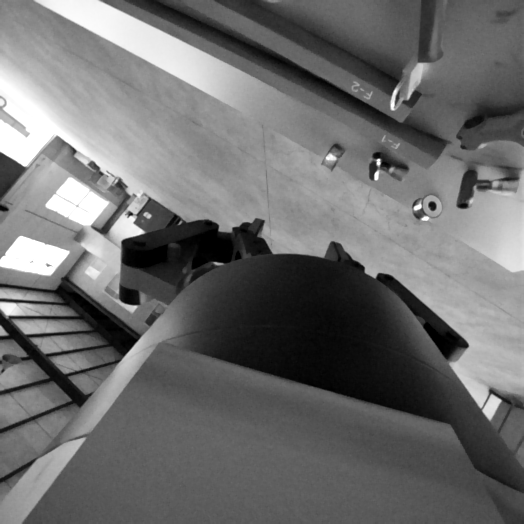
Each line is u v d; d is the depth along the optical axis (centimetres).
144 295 10.2
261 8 49.8
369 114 54.9
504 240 65.2
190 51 73.3
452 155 54.0
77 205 1586.1
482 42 35.6
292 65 58.1
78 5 84.0
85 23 91.4
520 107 39.4
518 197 52.8
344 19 43.6
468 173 53.7
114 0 66.2
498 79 38.1
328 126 68.2
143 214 1188.3
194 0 52.7
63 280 1787.4
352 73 47.5
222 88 79.9
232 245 14.1
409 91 43.5
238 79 72.3
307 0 44.3
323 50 48.3
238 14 49.9
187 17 62.2
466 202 51.6
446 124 49.1
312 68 51.2
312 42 48.5
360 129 57.6
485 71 38.3
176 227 12.1
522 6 30.3
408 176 66.6
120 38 87.3
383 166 65.9
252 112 81.9
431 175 61.9
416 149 53.4
